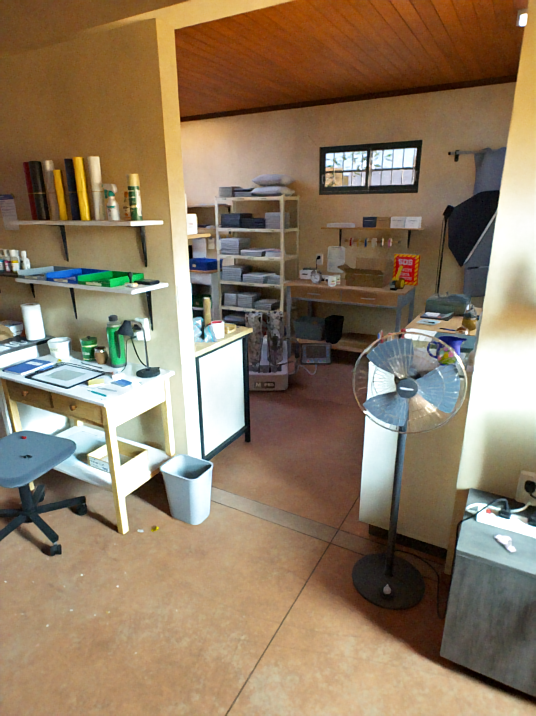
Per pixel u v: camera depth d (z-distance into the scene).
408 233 4.746
